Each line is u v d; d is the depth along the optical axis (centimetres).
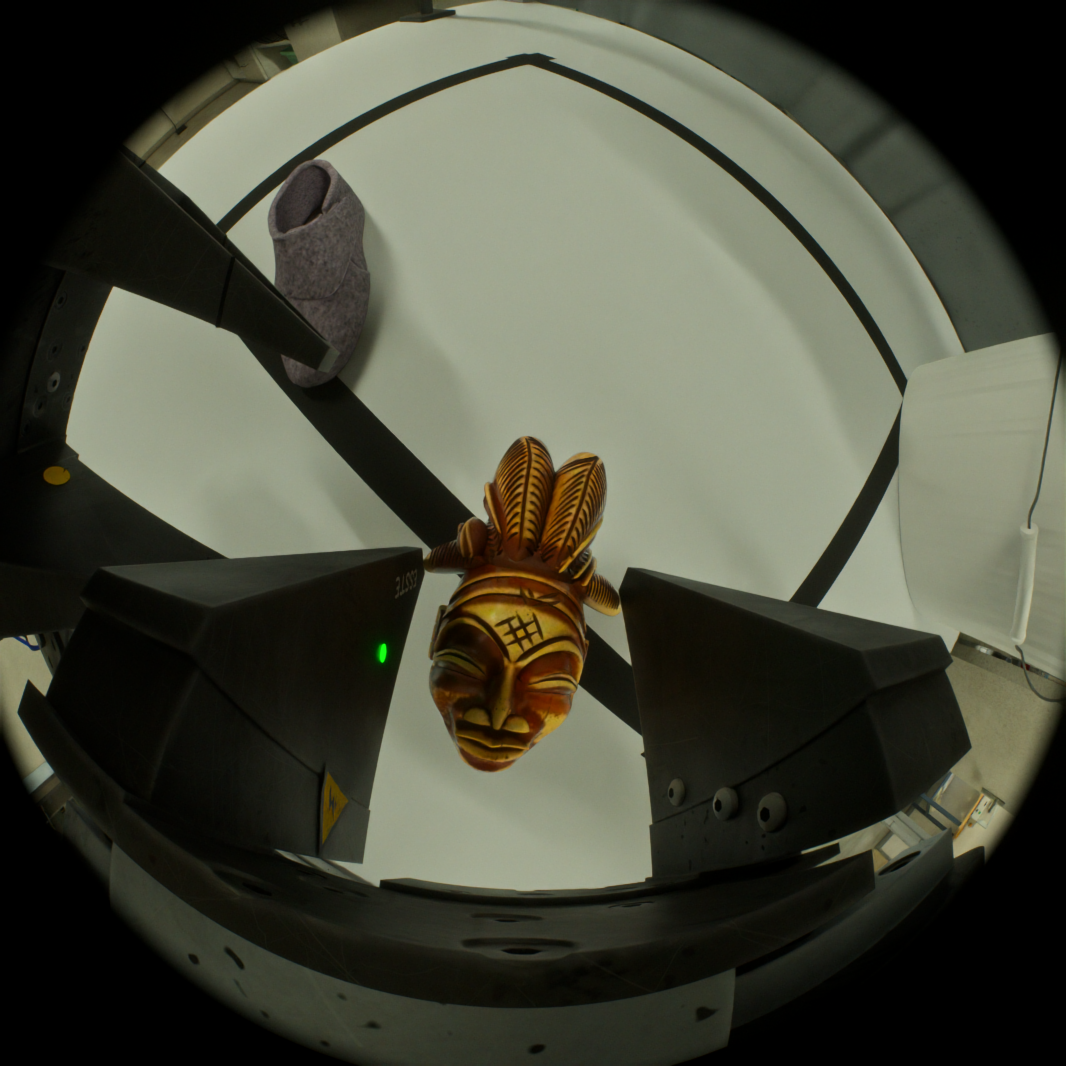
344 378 17.6
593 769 20.9
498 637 9.9
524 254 17.5
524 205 17.1
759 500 19.9
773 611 5.2
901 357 20.0
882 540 21.3
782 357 19.2
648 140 16.7
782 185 17.6
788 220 18.1
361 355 17.5
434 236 17.0
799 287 18.8
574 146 16.6
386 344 17.6
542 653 9.8
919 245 17.2
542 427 18.6
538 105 15.7
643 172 17.1
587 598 11.4
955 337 20.8
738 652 5.3
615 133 16.5
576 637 10.6
